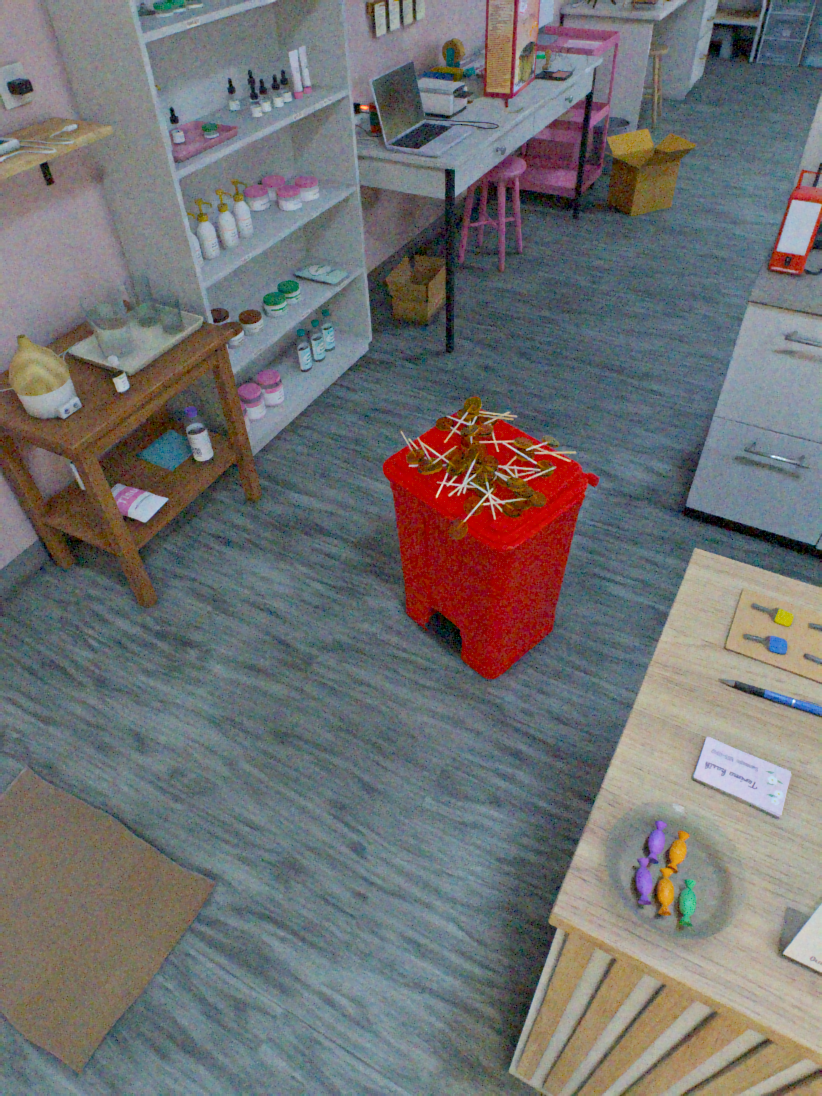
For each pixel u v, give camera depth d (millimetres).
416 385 2934
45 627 2131
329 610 2139
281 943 1518
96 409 1808
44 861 1647
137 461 2303
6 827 1705
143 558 2313
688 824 755
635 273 3544
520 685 1938
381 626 2091
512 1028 1399
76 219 2005
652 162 3818
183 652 2051
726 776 782
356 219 2727
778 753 806
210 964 1495
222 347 2075
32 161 1640
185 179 2278
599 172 4230
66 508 2159
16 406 1830
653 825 756
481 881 1592
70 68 1830
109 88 1813
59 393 1752
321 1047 1388
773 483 2076
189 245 2031
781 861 725
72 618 2151
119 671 2013
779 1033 627
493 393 2877
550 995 885
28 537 2214
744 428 2011
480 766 1781
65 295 2054
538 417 2757
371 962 1488
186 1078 1359
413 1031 1401
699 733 827
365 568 2250
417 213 3640
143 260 2161
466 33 3485
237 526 2400
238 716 1902
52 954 1509
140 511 2080
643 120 5176
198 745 1847
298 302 2662
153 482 2228
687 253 3678
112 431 1827
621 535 2311
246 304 2674
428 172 2623
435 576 1866
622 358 3021
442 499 1639
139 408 1882
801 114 5173
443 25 3288
